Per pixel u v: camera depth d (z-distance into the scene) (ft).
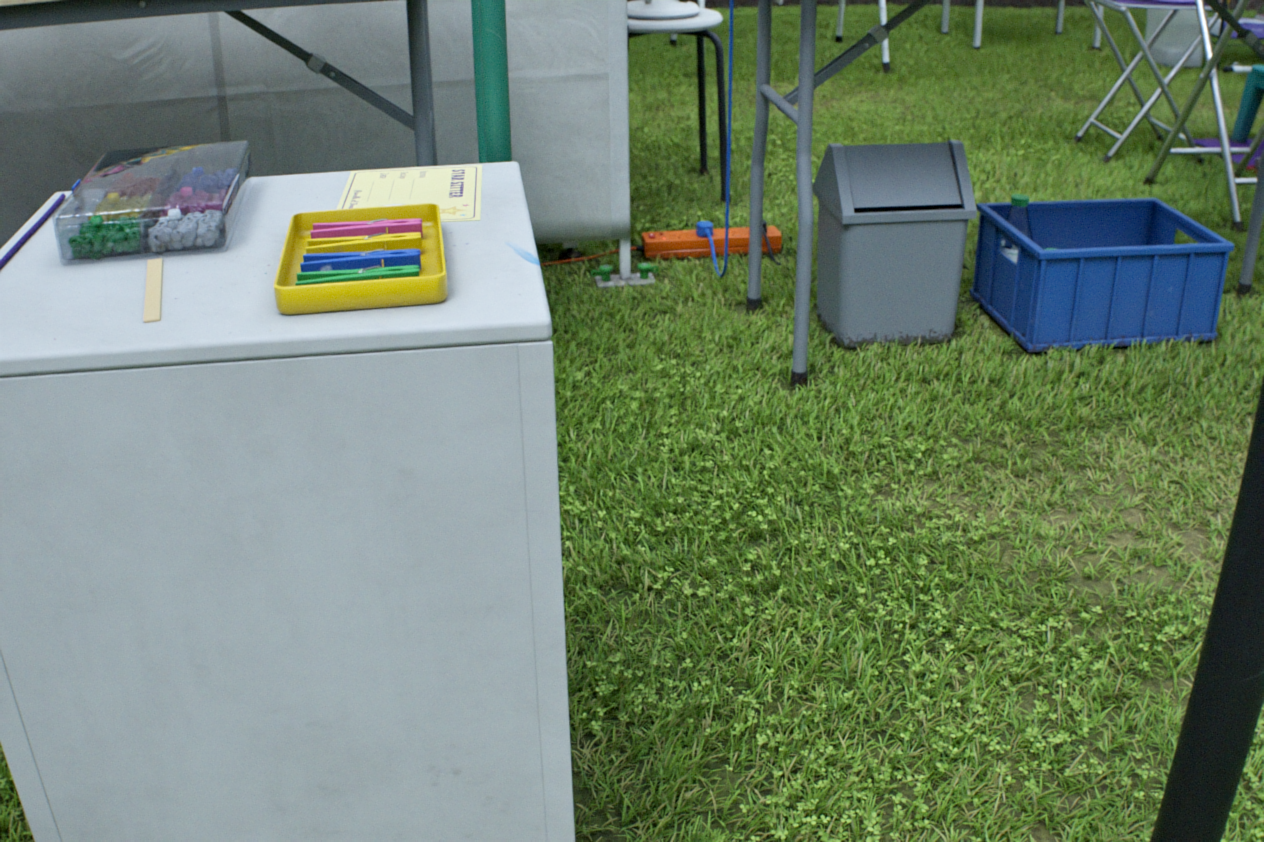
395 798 2.771
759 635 4.997
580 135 8.158
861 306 7.478
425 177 3.231
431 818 2.810
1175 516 5.786
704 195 10.522
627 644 4.879
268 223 2.907
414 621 2.581
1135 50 16.944
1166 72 15.464
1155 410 6.632
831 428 6.663
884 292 7.458
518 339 2.352
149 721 2.599
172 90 7.664
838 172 7.266
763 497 5.949
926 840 3.940
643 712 4.601
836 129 12.366
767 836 4.020
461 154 8.107
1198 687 2.580
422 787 2.768
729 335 7.687
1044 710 4.478
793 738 4.458
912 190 7.311
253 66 7.675
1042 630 5.008
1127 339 7.539
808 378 7.201
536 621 2.617
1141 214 8.238
